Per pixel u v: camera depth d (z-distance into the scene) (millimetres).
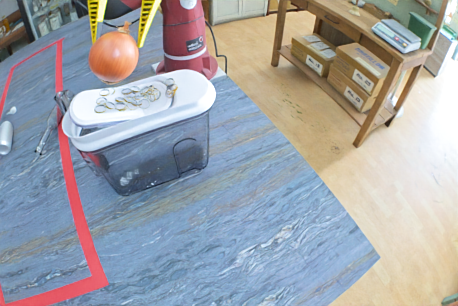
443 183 1575
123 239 513
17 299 381
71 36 1119
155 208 560
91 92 412
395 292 1132
